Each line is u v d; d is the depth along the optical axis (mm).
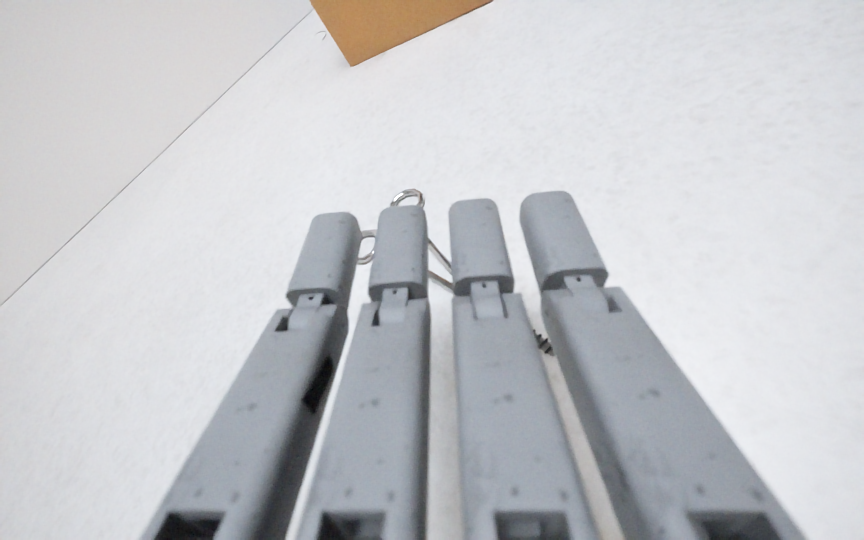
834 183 116
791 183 122
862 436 86
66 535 195
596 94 187
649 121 163
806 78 139
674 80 169
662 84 171
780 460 90
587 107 185
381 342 58
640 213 141
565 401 119
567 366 57
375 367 54
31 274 514
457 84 256
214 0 505
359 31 335
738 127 142
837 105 129
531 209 82
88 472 215
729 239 122
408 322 62
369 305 70
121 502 189
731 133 142
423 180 216
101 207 531
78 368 294
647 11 204
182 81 524
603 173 159
